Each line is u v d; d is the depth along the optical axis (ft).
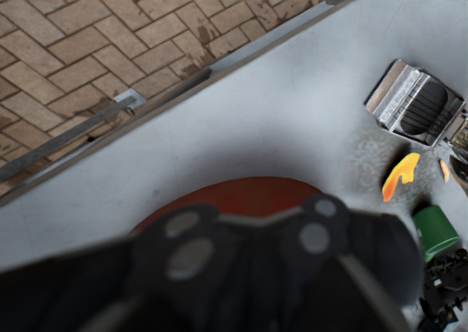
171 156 0.437
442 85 0.589
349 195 0.642
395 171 0.646
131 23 2.531
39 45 2.335
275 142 0.506
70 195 0.398
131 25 2.537
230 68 0.489
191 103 0.419
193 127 0.434
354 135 0.578
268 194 0.480
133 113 2.785
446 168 0.717
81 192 0.403
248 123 0.470
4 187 2.610
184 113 0.420
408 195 0.737
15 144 2.521
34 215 0.389
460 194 0.845
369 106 0.544
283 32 2.371
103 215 0.428
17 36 2.258
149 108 1.340
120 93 2.708
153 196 0.450
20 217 0.383
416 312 1.039
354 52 0.502
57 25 2.333
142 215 0.454
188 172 0.459
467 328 1.354
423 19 0.538
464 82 0.657
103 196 0.418
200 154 0.455
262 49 0.508
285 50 0.448
